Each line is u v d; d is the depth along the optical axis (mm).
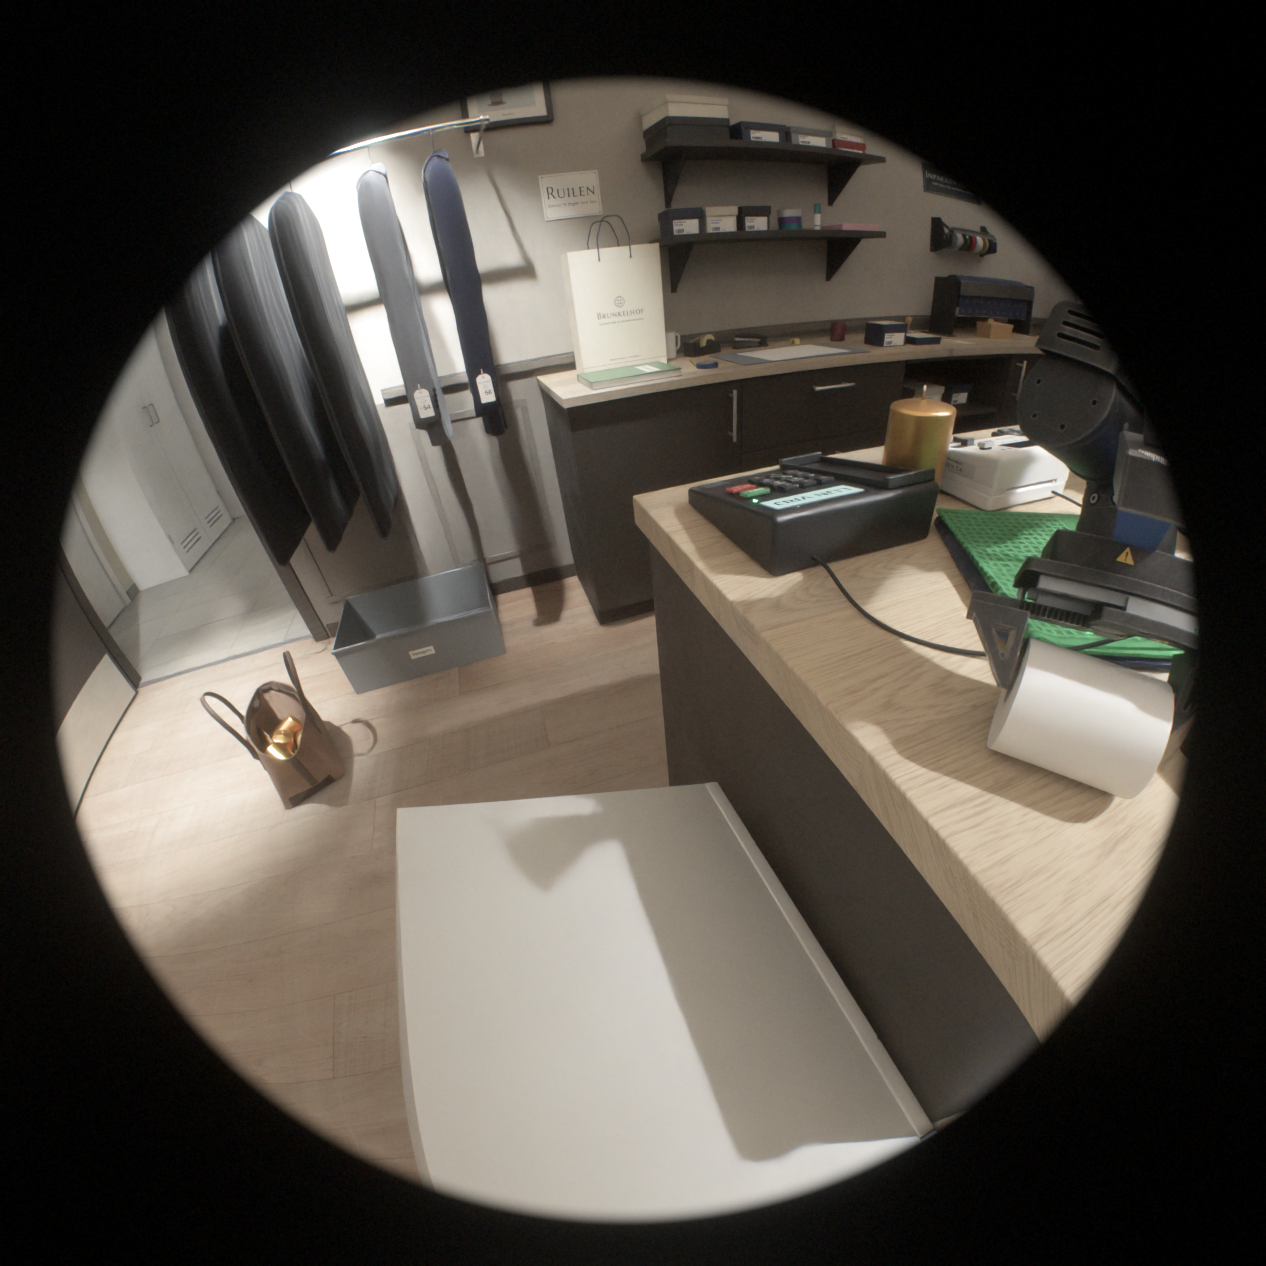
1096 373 184
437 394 1449
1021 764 269
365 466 1377
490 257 1609
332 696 1902
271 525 1395
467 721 1714
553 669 1886
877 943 348
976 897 224
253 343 1106
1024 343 1865
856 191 1760
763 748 474
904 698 321
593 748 1557
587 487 1668
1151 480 138
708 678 578
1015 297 1947
